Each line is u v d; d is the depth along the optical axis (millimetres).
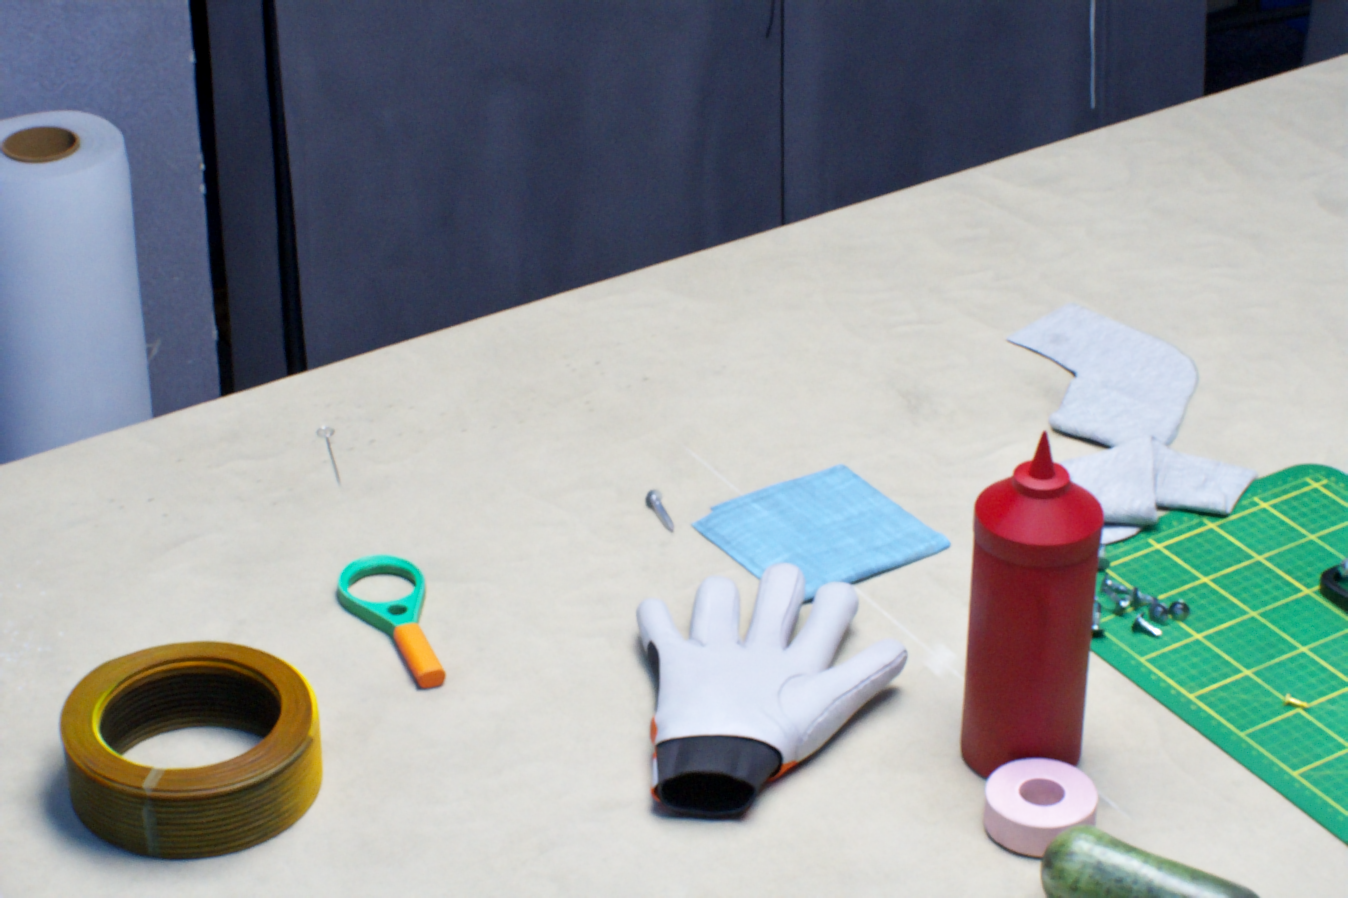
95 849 1996
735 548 2283
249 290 3731
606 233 3842
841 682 2087
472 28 3611
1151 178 2785
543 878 1975
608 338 2542
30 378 3492
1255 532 2306
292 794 2007
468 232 3724
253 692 2076
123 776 1968
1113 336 2545
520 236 3761
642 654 2178
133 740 2084
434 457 2389
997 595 1987
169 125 3652
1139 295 2609
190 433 2416
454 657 2173
